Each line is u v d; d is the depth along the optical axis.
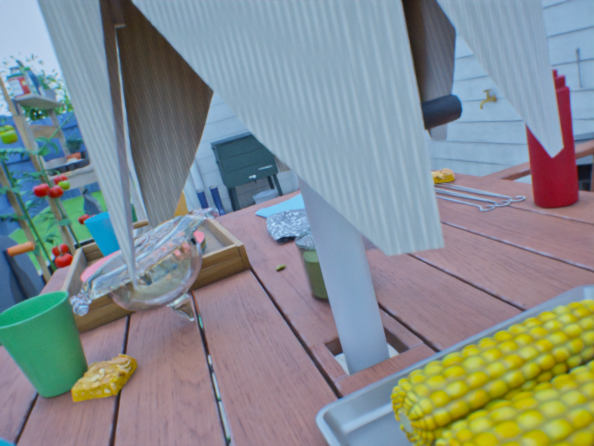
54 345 0.473
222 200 4.650
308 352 0.464
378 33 0.197
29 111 10.418
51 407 0.470
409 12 0.451
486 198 0.733
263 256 0.748
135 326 0.612
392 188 0.216
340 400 0.337
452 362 0.291
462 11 0.256
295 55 0.213
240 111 0.235
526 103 0.293
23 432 0.440
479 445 0.229
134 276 0.289
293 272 0.648
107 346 0.575
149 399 0.437
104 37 0.340
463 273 0.513
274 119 0.228
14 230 7.428
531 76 0.295
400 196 0.216
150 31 0.422
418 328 0.432
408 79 0.200
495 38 0.272
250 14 0.216
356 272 0.388
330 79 0.210
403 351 0.424
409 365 0.383
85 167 3.079
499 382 0.279
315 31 0.205
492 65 0.272
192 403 0.413
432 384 0.277
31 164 9.634
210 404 0.404
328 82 0.211
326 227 0.375
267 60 0.220
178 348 0.520
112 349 0.563
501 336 0.305
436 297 0.478
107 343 0.584
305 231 0.793
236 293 0.629
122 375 0.477
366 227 0.226
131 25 0.412
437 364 0.298
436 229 0.217
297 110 0.221
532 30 0.292
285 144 0.230
